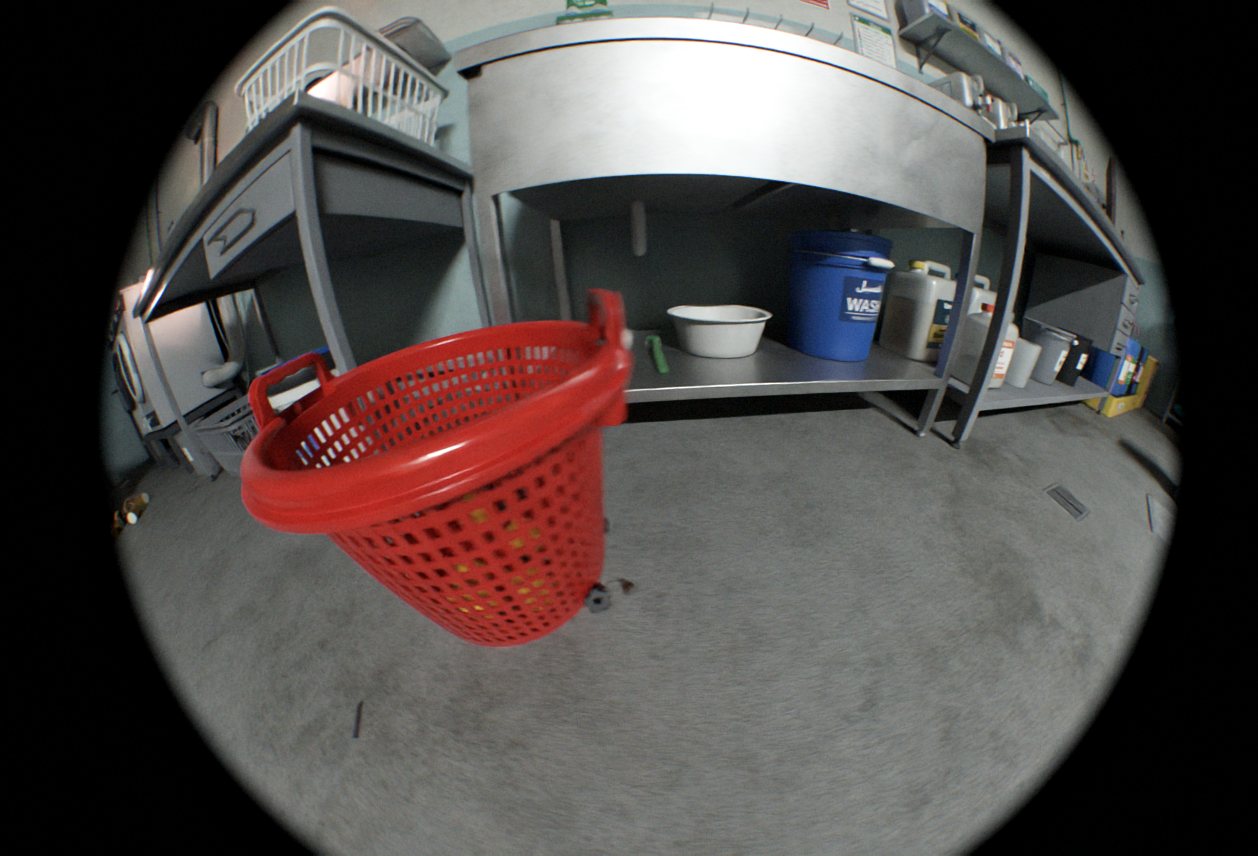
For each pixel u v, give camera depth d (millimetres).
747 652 319
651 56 291
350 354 425
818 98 313
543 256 980
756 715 246
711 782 186
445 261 953
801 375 637
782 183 480
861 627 314
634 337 1009
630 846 129
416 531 180
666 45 280
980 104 371
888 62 523
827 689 254
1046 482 426
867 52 520
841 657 285
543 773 195
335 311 379
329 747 143
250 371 1057
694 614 379
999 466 531
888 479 575
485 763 195
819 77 291
